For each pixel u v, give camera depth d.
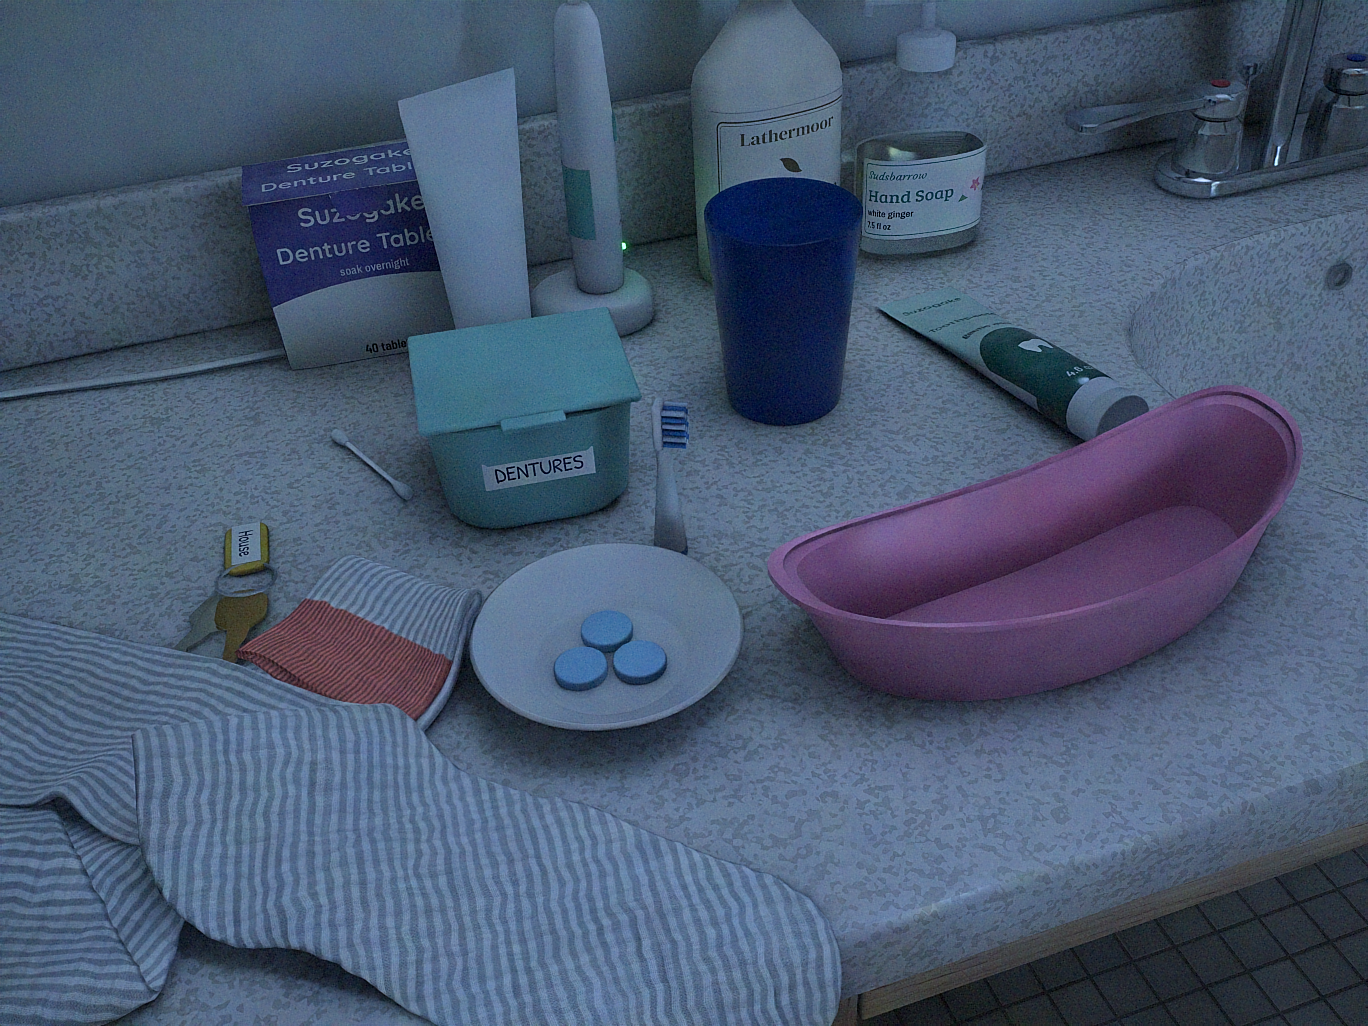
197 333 0.793
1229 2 0.894
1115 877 0.476
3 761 0.517
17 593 0.611
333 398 0.729
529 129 0.786
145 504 0.660
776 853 0.475
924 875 0.464
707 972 0.434
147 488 0.671
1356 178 0.879
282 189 0.700
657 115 0.806
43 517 0.656
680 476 0.656
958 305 0.763
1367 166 0.892
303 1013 0.434
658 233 0.852
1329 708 0.515
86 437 0.710
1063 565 0.585
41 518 0.655
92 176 0.740
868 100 0.846
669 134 0.816
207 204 0.750
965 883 0.461
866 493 0.638
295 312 0.731
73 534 0.644
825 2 0.820
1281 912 1.416
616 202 0.734
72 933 0.448
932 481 0.642
